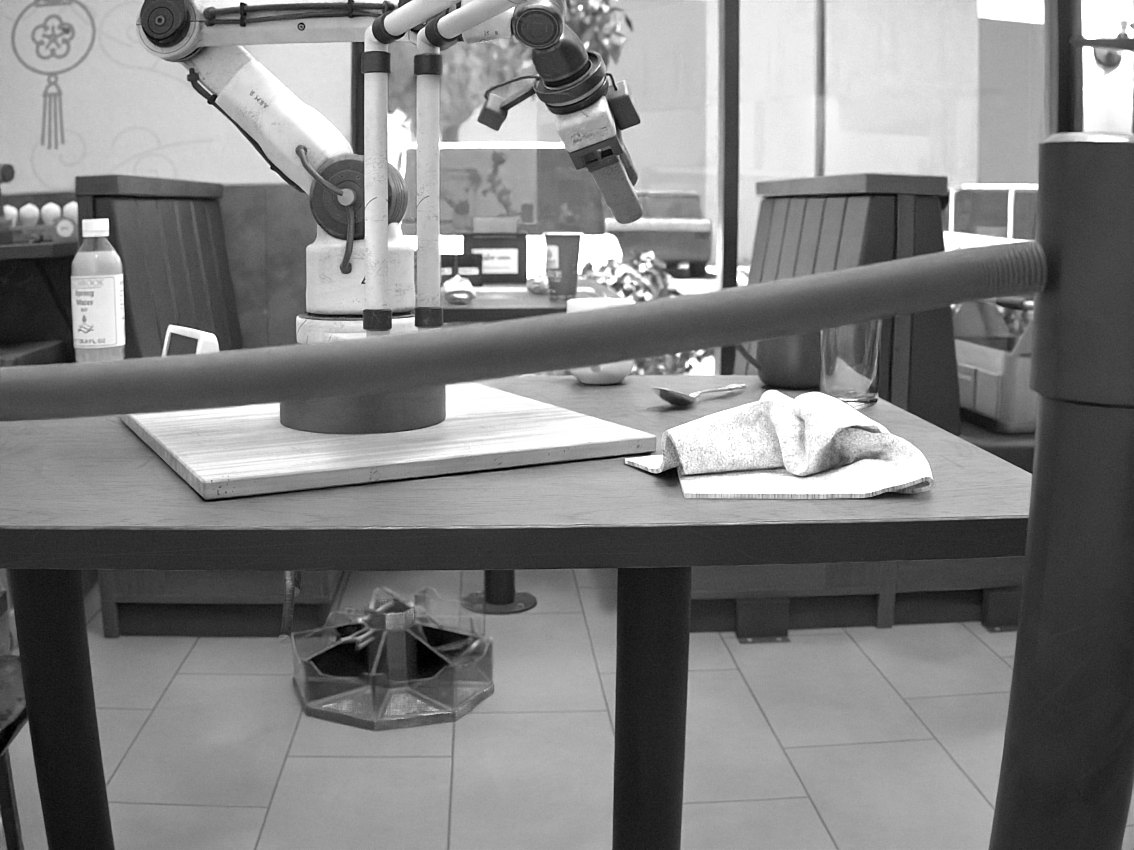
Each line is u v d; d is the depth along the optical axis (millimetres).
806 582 2821
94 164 3641
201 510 868
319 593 2755
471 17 869
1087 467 471
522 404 1247
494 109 1147
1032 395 2832
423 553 835
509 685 2528
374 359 460
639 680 1231
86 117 3612
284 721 2320
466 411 1203
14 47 3552
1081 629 481
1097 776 489
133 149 3641
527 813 1970
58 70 3577
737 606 2814
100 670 2545
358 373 460
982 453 1086
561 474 996
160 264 2890
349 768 2125
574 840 1880
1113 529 470
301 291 3747
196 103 3629
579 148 1121
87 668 1224
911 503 897
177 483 954
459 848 1851
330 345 463
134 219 2709
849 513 868
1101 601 476
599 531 840
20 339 3715
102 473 988
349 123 3672
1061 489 482
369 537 831
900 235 2684
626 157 1209
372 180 927
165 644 2721
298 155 1083
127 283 2604
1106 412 463
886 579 2833
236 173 3678
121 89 3603
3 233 3235
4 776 1400
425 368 461
